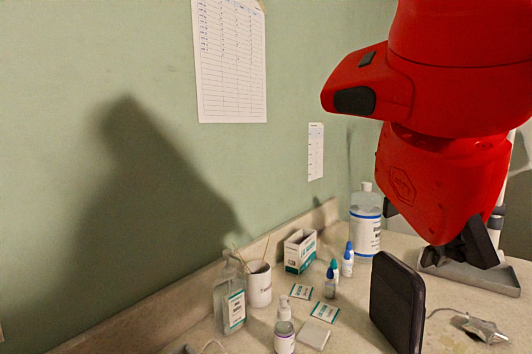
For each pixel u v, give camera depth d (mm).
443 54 130
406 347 410
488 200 191
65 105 337
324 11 864
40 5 309
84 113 354
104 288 395
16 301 316
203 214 535
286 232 758
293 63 746
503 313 529
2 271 304
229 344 467
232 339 478
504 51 119
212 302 547
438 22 126
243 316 506
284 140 746
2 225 301
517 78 126
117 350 397
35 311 332
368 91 172
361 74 179
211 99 522
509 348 447
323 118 930
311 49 820
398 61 155
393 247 821
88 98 356
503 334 456
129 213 415
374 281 486
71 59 338
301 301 578
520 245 1478
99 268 387
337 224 1019
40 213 327
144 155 426
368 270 695
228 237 599
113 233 398
